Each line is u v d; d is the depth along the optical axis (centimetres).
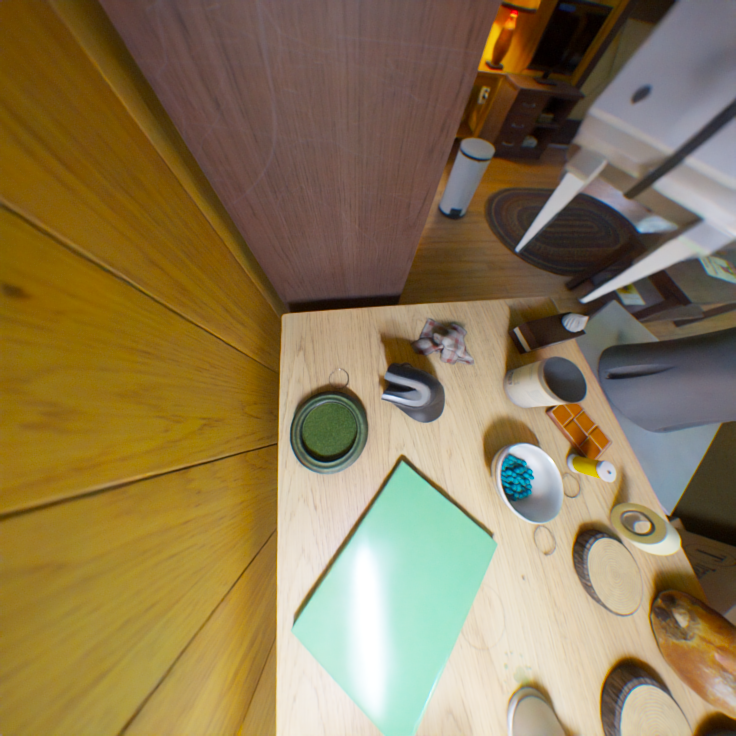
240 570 19.4
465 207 157.7
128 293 11.9
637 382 39.3
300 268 31.5
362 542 22.3
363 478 25.6
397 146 18.4
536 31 156.5
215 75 13.1
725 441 63.9
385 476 25.9
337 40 12.6
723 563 53.0
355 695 17.8
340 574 21.1
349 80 14.3
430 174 21.1
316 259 30.2
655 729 17.9
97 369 10.0
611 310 53.5
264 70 13.3
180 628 12.6
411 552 22.3
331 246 28.4
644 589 23.4
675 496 36.8
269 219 23.4
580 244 165.5
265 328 32.7
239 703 16.7
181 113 14.5
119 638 9.4
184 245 16.8
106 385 10.3
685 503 73.8
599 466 24.5
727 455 63.8
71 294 9.3
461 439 28.4
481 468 27.2
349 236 27.2
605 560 23.0
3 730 6.0
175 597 12.6
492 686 19.4
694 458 39.9
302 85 14.2
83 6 10.4
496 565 23.3
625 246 111.3
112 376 10.7
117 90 12.0
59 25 9.4
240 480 21.4
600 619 22.0
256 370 28.0
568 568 23.7
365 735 17.5
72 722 7.5
